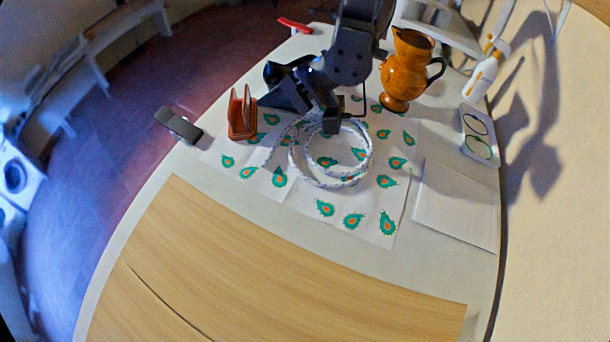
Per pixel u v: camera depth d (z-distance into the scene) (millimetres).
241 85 508
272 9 3117
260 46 2268
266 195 349
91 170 1235
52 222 864
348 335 223
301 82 326
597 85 95
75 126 1526
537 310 136
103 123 1549
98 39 1477
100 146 1384
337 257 299
